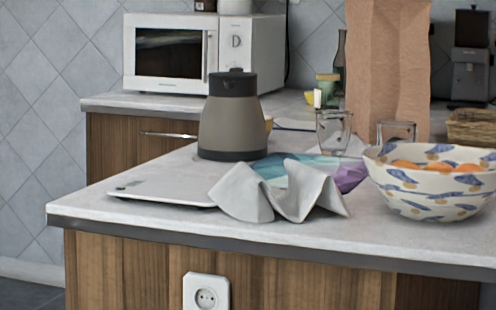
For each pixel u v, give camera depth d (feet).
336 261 4.666
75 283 5.295
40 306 11.792
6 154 12.483
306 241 4.708
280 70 10.494
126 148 9.639
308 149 7.081
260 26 9.712
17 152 12.412
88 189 5.606
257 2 10.861
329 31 10.621
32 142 12.296
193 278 4.977
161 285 5.094
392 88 7.268
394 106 7.325
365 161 5.080
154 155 9.539
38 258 12.596
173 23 9.760
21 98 12.239
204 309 4.991
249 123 6.508
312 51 10.734
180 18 9.722
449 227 4.923
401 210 5.031
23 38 12.070
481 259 4.406
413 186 4.821
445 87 10.266
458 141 7.107
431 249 4.512
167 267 5.060
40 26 11.946
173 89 9.892
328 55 10.676
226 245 4.864
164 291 5.094
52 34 11.902
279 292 4.853
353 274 4.692
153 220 4.994
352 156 6.830
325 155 6.859
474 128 7.040
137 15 9.890
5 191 12.597
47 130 12.178
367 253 4.606
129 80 10.057
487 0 9.927
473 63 9.379
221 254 4.932
